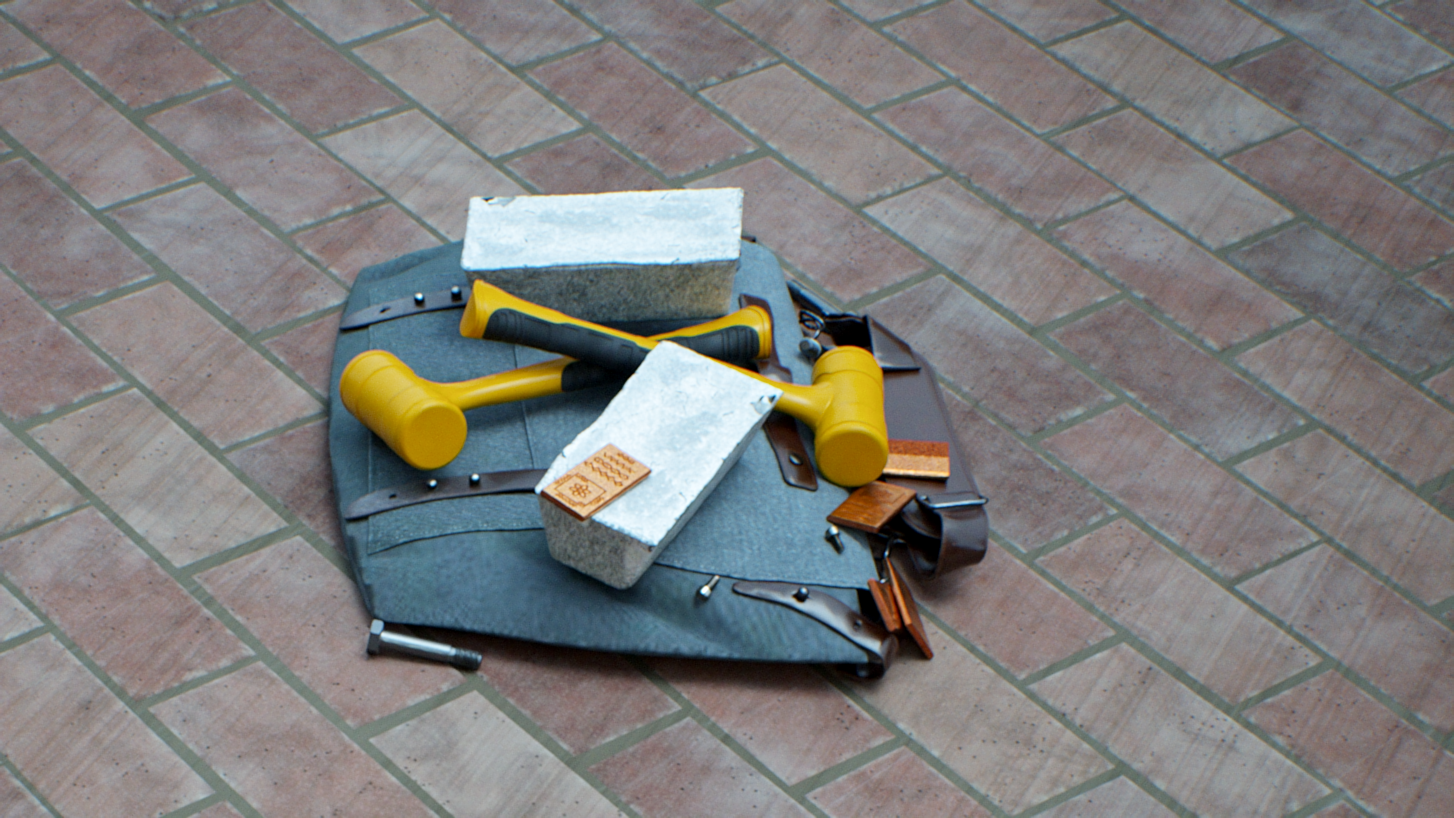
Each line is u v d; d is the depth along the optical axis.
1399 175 3.278
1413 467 2.960
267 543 2.777
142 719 2.622
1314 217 3.217
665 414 2.719
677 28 3.356
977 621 2.775
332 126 3.195
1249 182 3.250
